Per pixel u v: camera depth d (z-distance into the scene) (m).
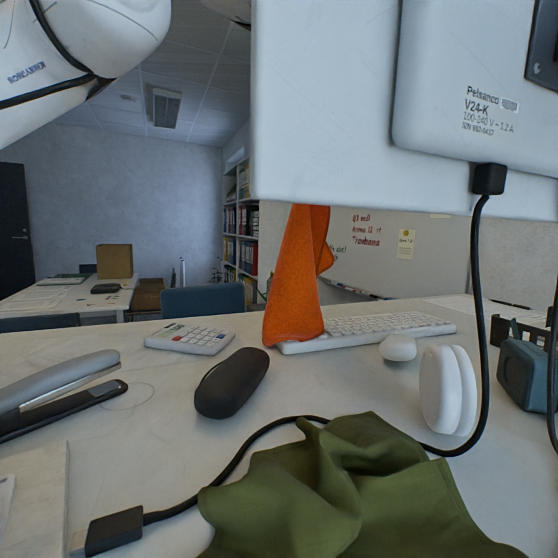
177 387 0.419
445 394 0.305
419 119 0.199
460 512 0.240
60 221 4.573
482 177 0.250
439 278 1.302
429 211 0.253
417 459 0.297
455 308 0.920
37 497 0.232
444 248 1.275
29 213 4.405
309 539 0.191
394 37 0.209
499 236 1.081
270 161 0.186
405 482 0.247
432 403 0.334
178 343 0.530
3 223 4.175
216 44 2.310
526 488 0.272
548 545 0.223
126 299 2.181
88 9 0.188
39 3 0.202
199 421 0.348
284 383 0.440
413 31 0.193
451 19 0.195
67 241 4.650
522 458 0.309
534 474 0.289
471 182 0.265
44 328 1.522
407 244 1.460
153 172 4.983
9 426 0.308
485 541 0.221
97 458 0.289
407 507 0.242
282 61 0.180
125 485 0.260
